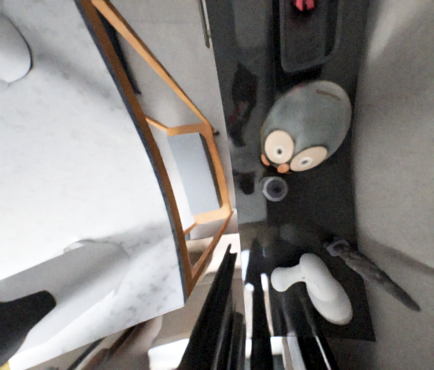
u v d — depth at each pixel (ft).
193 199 2.872
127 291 1.180
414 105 0.652
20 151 1.075
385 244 0.827
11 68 0.997
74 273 0.955
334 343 1.743
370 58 0.840
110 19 1.302
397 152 0.706
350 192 0.926
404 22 0.708
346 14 0.830
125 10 3.518
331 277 0.819
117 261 1.098
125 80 1.129
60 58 1.018
